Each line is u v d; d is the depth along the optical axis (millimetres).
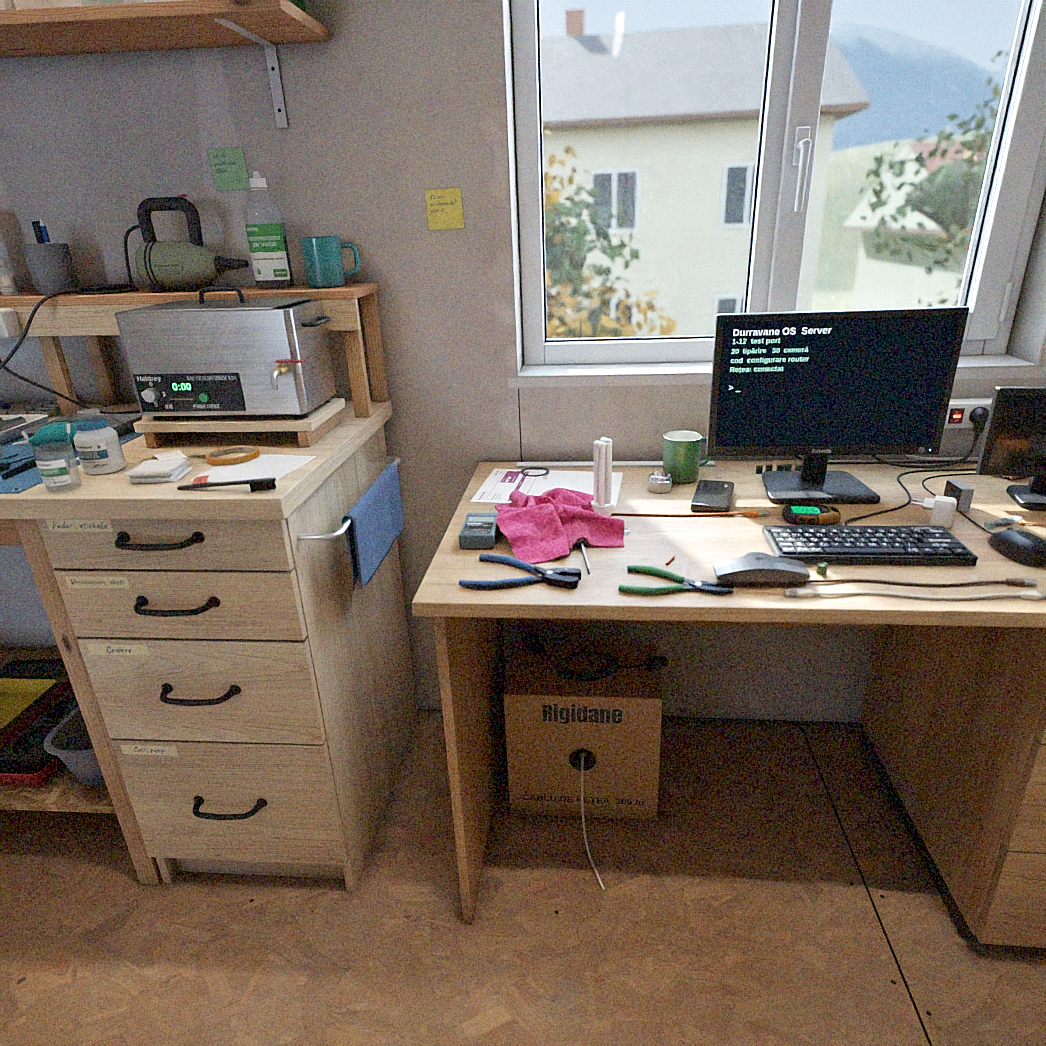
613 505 1315
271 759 1342
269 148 1479
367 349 1603
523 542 1223
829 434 1392
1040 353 1505
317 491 1278
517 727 1566
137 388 1317
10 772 1574
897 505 1359
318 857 1436
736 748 1847
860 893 1450
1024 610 997
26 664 1967
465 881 1366
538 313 1681
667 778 1757
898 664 1619
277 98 1436
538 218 1599
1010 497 1374
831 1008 1247
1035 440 1303
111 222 1568
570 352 1711
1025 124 1431
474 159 1451
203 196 1529
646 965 1326
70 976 1354
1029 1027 1212
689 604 1044
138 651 1267
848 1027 1218
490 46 1372
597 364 1713
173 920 1451
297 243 1549
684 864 1526
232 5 1186
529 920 1418
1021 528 1244
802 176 1456
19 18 1224
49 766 1543
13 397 1757
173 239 1570
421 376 1641
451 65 1390
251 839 1433
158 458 1281
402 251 1535
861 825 1606
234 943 1399
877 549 1141
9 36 1304
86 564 1204
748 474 1549
